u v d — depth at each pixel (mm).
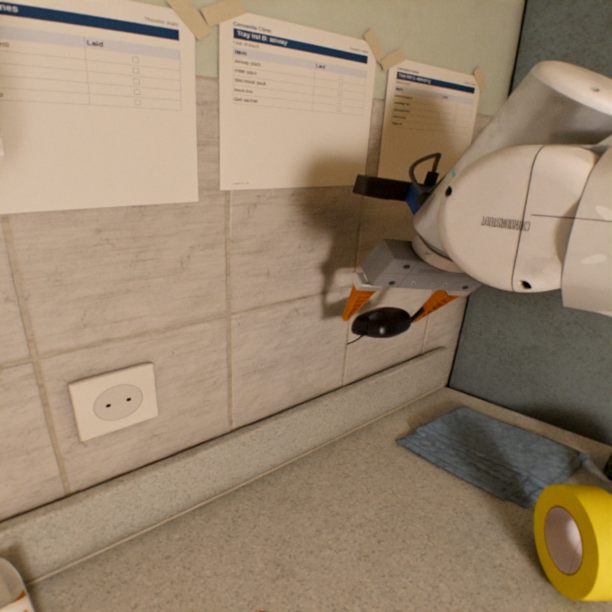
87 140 392
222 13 423
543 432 796
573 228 230
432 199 445
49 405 459
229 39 438
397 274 492
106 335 471
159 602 470
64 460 490
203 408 591
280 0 458
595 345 793
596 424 827
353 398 759
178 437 582
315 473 682
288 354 657
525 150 244
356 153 599
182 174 459
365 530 577
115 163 414
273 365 646
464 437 755
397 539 564
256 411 657
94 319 456
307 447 726
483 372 954
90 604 463
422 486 659
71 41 356
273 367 647
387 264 478
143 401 516
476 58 691
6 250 385
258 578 504
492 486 651
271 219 552
